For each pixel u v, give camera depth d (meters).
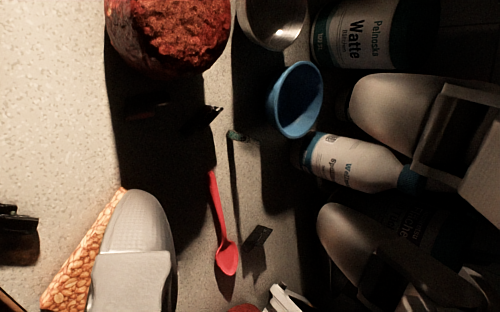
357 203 0.499
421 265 0.093
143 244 0.060
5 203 0.218
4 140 0.208
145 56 0.204
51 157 0.229
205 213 0.344
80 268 0.251
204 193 0.335
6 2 0.190
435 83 0.081
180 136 0.296
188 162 0.311
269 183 0.403
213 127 0.319
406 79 0.088
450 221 0.460
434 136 0.080
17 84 0.204
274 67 0.353
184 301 0.359
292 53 0.367
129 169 0.271
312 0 0.365
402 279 0.106
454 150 0.082
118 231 0.062
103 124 0.247
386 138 0.091
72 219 0.251
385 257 0.098
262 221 0.414
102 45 0.231
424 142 0.082
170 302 0.061
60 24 0.211
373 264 0.102
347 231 0.112
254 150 0.368
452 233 0.447
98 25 0.226
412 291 0.091
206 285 0.376
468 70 0.400
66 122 0.229
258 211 0.403
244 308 0.405
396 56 0.309
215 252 0.371
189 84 0.288
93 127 0.243
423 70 0.442
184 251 0.338
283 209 0.439
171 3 0.193
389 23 0.300
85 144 0.242
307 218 0.487
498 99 0.066
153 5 0.187
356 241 0.108
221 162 0.339
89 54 0.227
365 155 0.332
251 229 0.404
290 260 0.487
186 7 0.200
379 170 0.322
